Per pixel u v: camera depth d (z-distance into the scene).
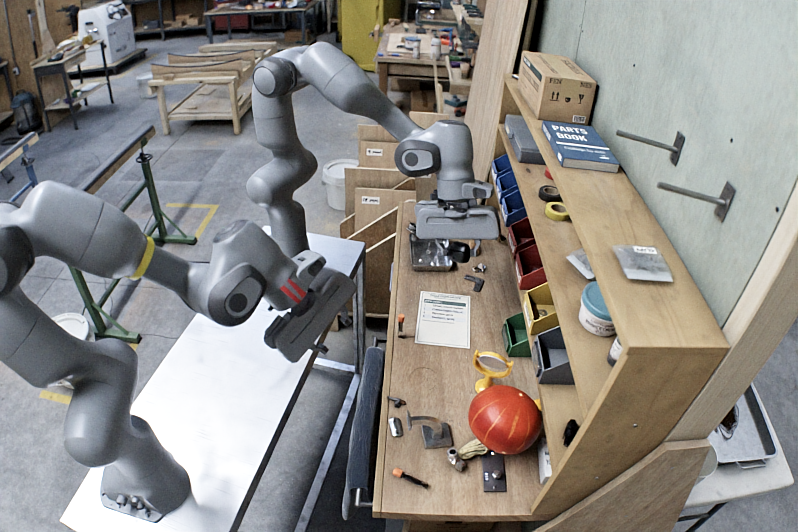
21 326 0.578
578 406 0.921
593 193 0.882
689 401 0.648
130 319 2.450
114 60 6.335
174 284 0.810
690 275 0.694
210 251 2.958
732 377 0.612
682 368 0.598
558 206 1.157
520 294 1.199
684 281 0.681
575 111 1.152
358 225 2.540
